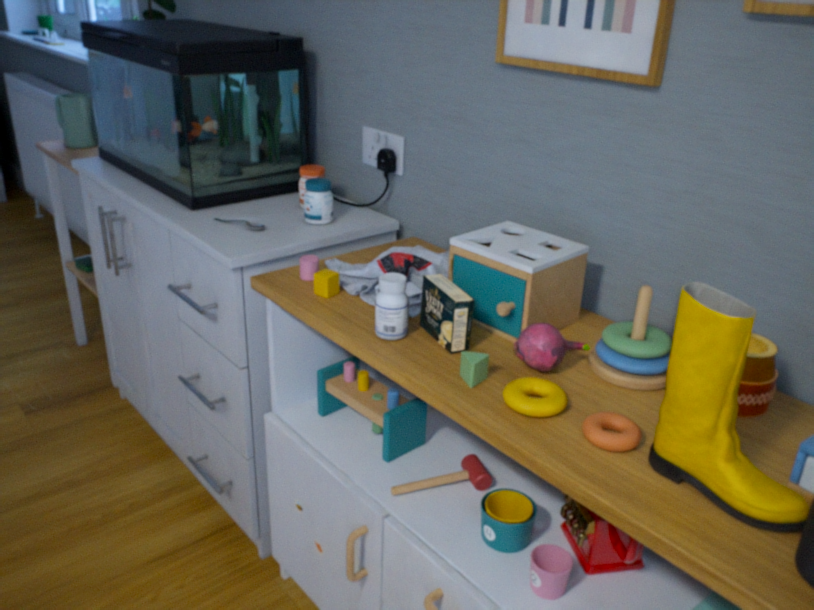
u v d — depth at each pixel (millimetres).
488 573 1129
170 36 1612
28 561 1735
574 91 1232
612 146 1202
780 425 979
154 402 2067
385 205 1715
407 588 1234
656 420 980
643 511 812
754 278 1072
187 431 1894
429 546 1185
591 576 1130
